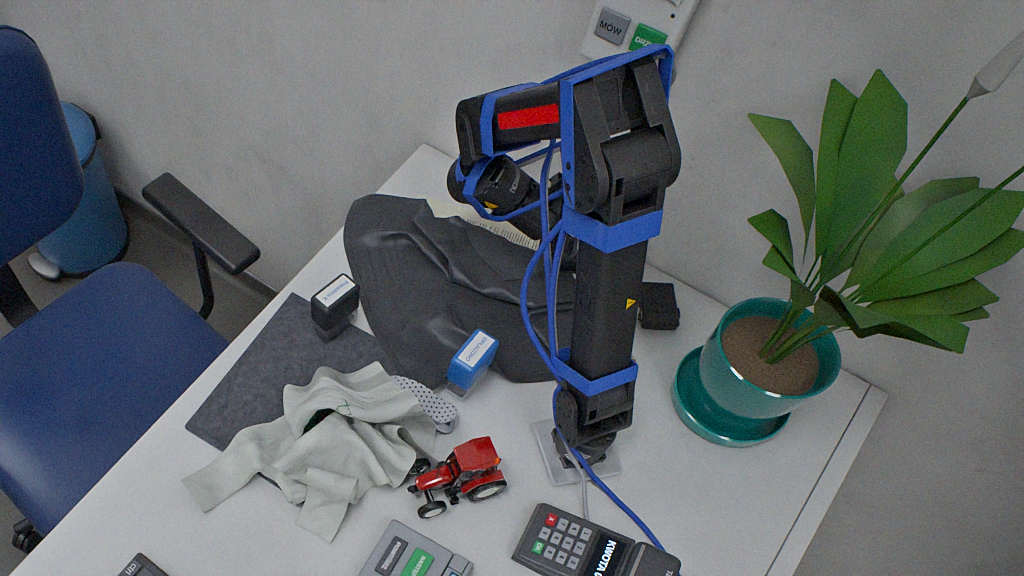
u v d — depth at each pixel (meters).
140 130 1.725
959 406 0.944
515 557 0.889
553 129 0.727
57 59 1.723
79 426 1.280
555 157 1.050
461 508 0.932
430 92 1.105
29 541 1.647
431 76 1.081
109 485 0.950
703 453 0.958
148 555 0.912
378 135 1.241
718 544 0.909
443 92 1.089
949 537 1.112
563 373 0.846
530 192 0.914
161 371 1.320
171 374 1.317
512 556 0.893
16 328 1.369
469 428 0.977
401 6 1.025
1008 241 0.701
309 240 1.618
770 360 0.876
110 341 1.346
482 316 1.046
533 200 0.910
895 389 0.984
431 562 0.874
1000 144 0.715
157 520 0.930
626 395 0.842
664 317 1.024
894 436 1.040
